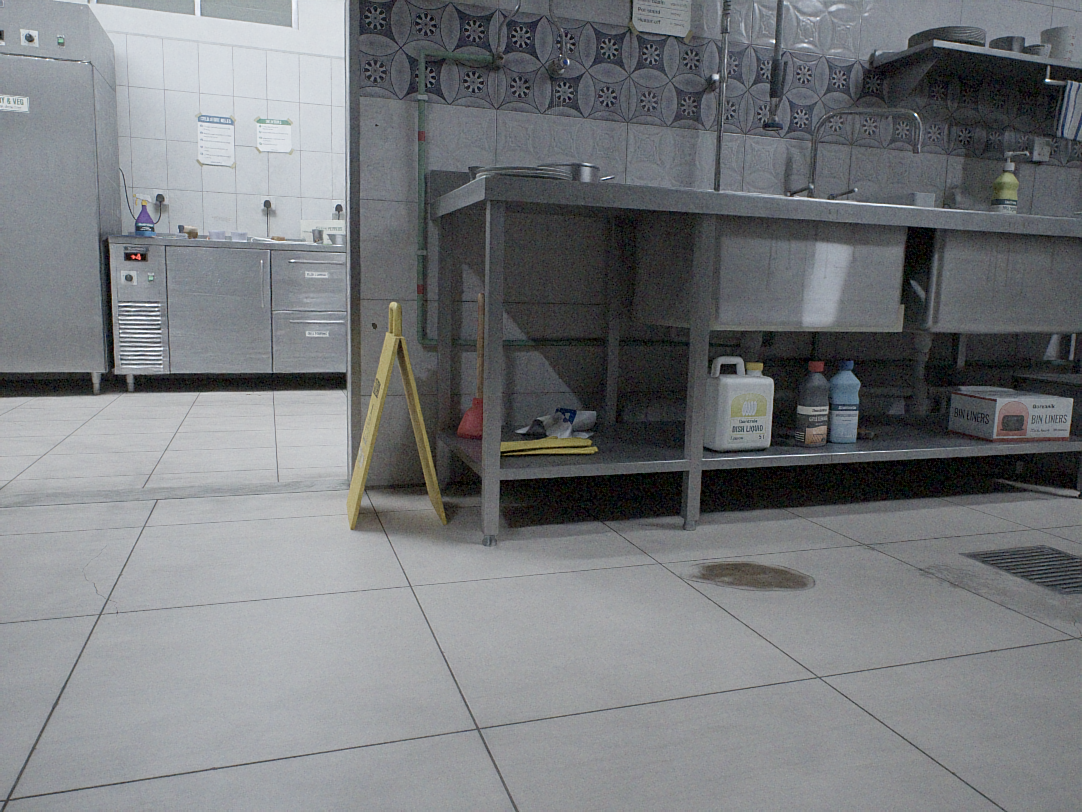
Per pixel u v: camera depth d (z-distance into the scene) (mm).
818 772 1114
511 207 2439
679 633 1557
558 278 2695
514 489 2636
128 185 5023
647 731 1206
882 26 2957
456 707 1260
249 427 3620
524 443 2224
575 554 2005
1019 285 2524
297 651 1436
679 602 1713
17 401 4178
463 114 2522
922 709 1294
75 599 1640
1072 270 2586
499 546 2051
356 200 2454
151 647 1436
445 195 2301
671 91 2731
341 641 1481
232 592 1699
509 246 2627
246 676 1340
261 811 1000
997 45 2903
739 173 2855
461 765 1108
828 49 2899
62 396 4395
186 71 5037
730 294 2203
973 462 3287
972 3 3068
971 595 1801
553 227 2665
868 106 2986
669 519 2338
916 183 3102
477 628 1554
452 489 2614
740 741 1186
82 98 4194
